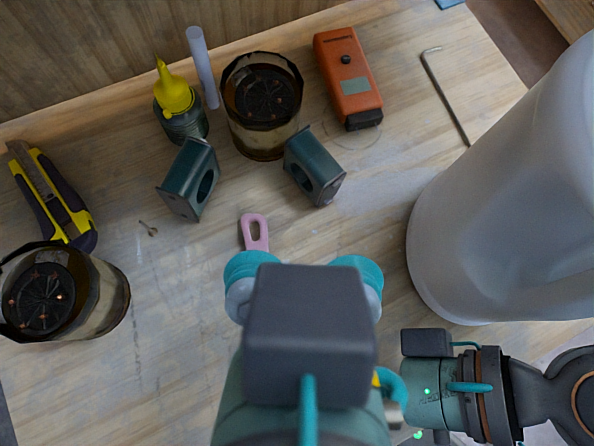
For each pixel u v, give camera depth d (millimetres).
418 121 469
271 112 372
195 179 357
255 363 86
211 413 363
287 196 430
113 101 450
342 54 458
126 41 390
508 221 252
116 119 444
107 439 351
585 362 229
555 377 237
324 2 470
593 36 204
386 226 427
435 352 291
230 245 410
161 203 418
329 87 456
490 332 401
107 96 452
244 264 183
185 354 376
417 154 456
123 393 363
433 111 474
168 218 414
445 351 289
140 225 410
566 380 231
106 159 429
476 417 252
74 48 370
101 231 405
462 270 298
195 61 376
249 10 427
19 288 312
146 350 375
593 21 1402
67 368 366
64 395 359
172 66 469
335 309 95
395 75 486
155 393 364
